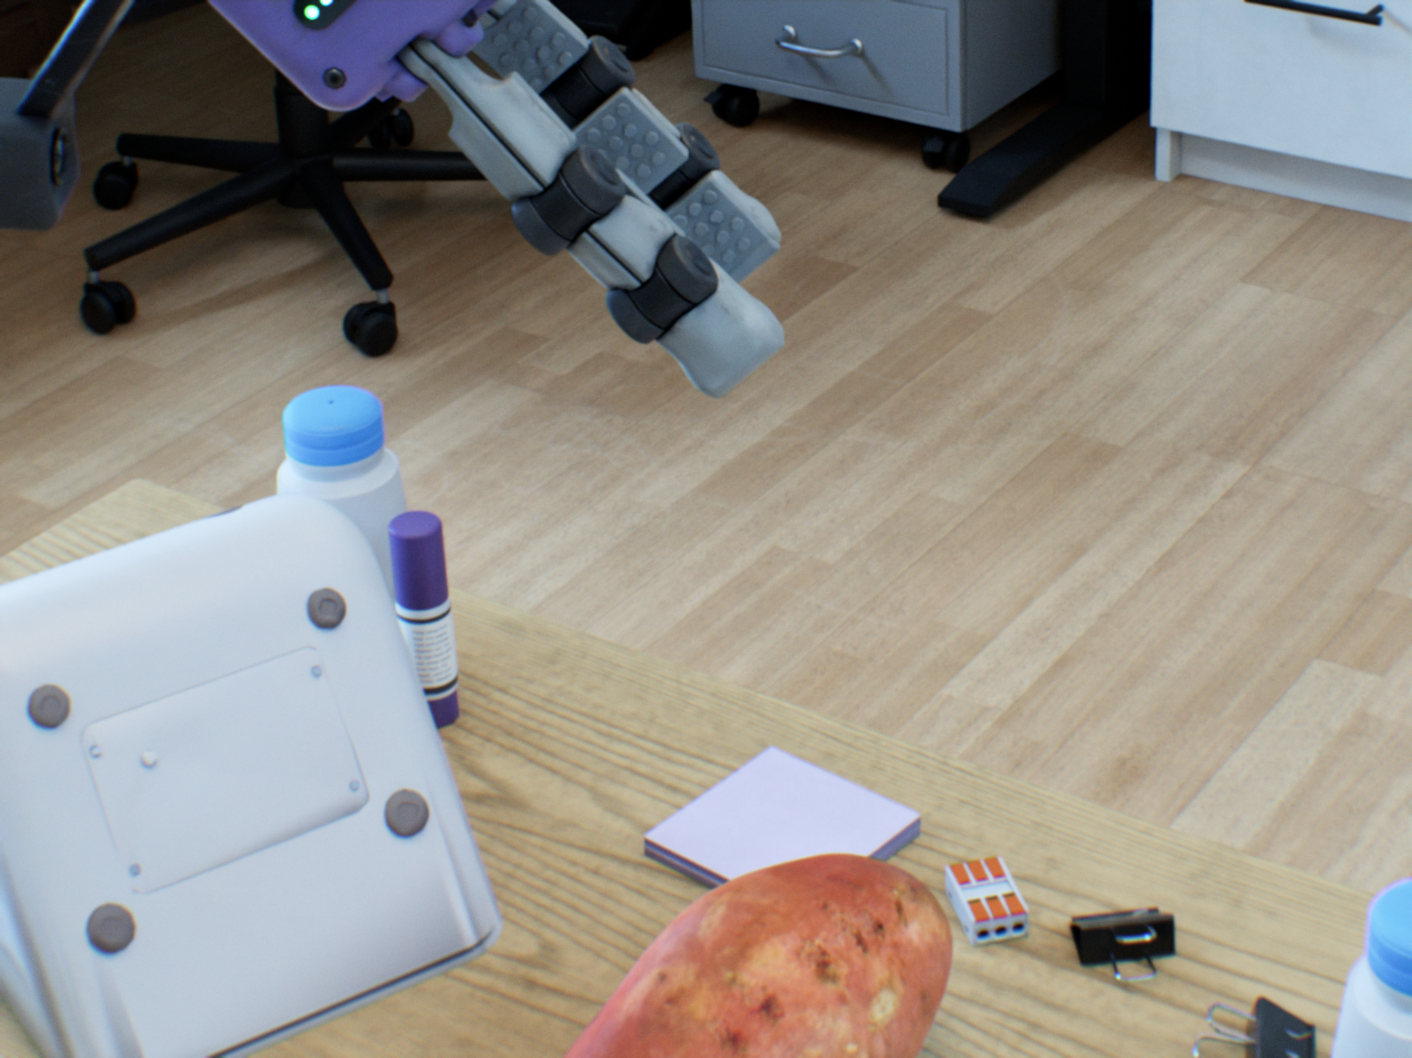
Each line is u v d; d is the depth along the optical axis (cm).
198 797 91.1
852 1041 80.6
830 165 349.1
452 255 328.0
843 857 87.0
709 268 54.6
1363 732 233.9
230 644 92.7
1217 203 335.0
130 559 93.3
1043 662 245.6
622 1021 80.1
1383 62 317.4
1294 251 321.9
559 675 110.8
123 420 292.3
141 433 289.5
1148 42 373.9
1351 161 324.1
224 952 90.5
